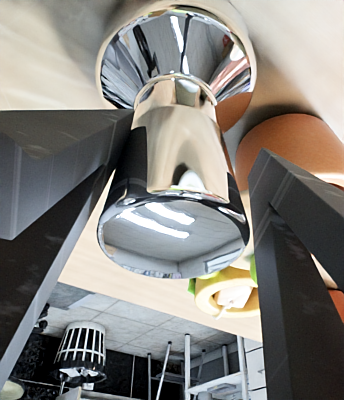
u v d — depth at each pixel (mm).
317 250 65
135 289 288
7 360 59
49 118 64
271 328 75
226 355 2929
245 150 157
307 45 137
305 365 67
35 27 132
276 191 86
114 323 2666
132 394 2993
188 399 2517
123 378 3019
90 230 227
